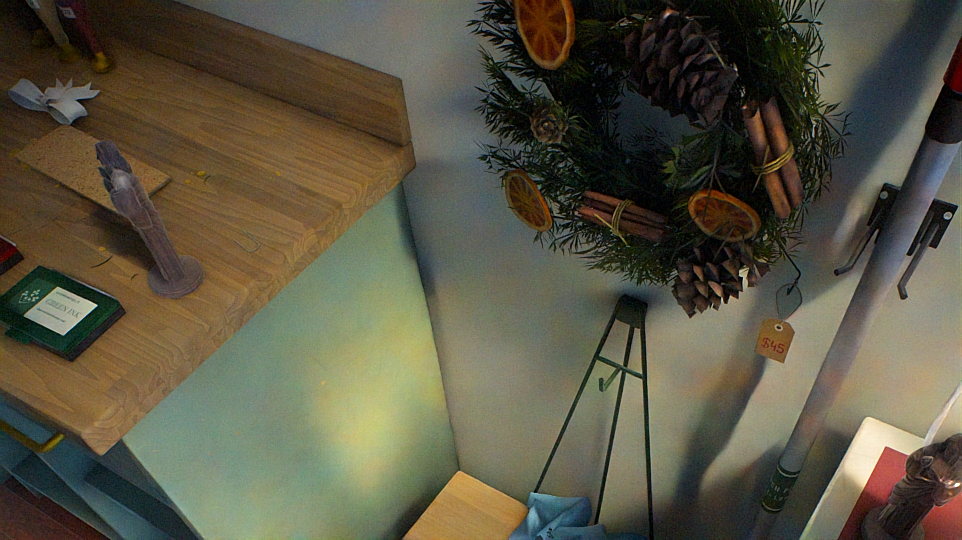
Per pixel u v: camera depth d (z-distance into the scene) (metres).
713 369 0.900
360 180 0.848
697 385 0.936
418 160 0.907
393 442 1.192
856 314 0.659
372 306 0.986
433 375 1.201
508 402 1.209
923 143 0.542
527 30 0.572
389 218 0.933
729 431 0.968
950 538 0.719
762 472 0.994
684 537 1.225
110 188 0.676
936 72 0.547
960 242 0.629
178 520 1.200
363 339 1.002
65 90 0.963
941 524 0.726
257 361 0.854
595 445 1.164
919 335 0.715
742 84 0.584
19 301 0.752
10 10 1.069
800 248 0.715
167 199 0.846
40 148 0.894
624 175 0.709
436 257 1.029
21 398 0.713
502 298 1.017
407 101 0.846
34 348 0.742
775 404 0.887
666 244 0.721
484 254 0.970
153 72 0.974
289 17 0.848
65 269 0.797
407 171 0.898
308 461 1.024
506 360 1.123
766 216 0.632
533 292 0.973
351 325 0.967
